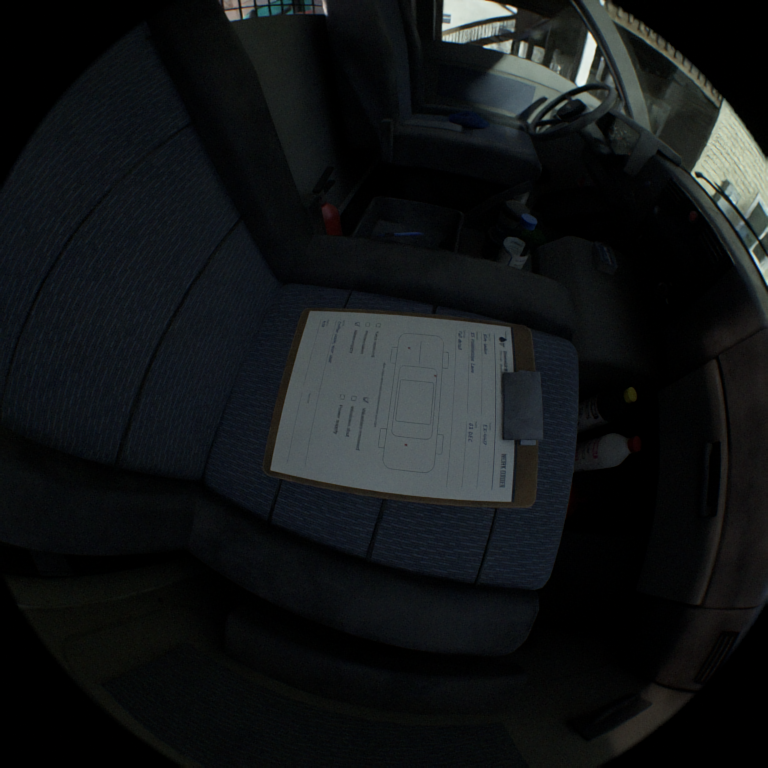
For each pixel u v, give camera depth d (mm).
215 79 100
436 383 316
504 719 128
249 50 177
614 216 631
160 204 155
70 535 75
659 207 338
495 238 623
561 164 859
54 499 69
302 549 243
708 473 186
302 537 268
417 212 700
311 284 394
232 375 343
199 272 238
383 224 753
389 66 362
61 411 101
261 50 198
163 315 208
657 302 400
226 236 258
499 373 315
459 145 548
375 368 327
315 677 178
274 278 388
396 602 209
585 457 551
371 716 146
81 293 107
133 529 151
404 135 561
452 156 587
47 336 80
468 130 631
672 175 266
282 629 221
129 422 181
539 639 362
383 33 260
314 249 373
